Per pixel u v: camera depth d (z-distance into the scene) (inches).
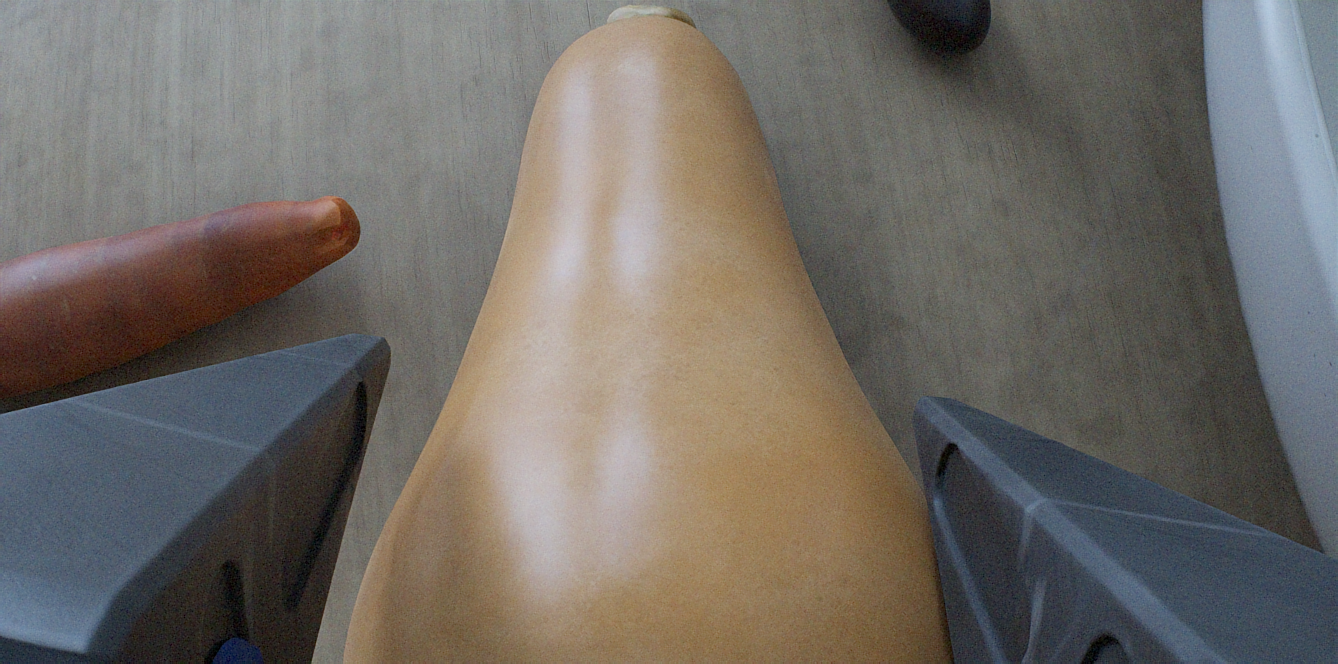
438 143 6.26
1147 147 6.22
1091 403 5.87
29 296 5.27
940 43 5.99
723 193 4.54
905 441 5.84
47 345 5.31
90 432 2.32
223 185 6.23
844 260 6.07
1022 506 2.87
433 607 3.34
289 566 2.70
